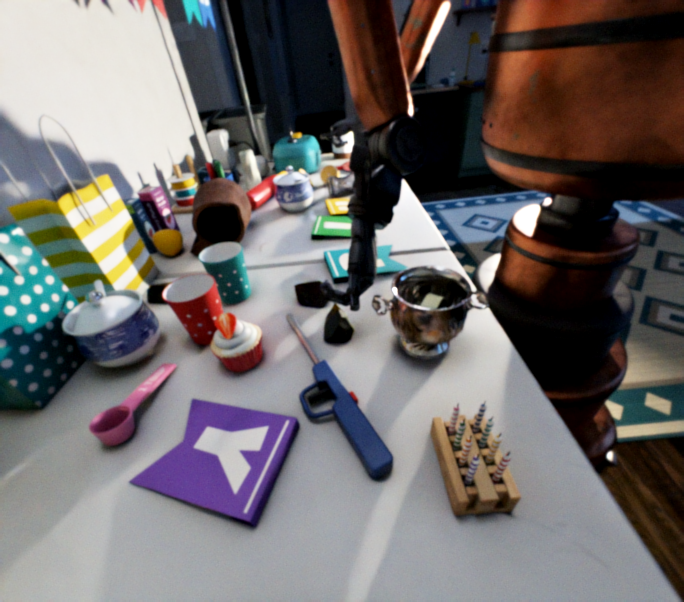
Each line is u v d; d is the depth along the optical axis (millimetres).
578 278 560
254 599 248
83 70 721
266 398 395
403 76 384
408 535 271
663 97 339
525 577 243
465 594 239
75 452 361
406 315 380
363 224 411
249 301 561
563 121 398
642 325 1411
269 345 469
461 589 241
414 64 731
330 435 349
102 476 336
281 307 539
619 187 413
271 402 390
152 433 371
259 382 416
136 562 274
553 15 360
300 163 1094
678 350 1288
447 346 430
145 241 728
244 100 1197
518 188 2805
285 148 1079
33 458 360
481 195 2757
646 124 358
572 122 393
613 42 334
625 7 319
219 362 451
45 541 293
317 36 6840
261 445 332
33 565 279
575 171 421
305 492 305
